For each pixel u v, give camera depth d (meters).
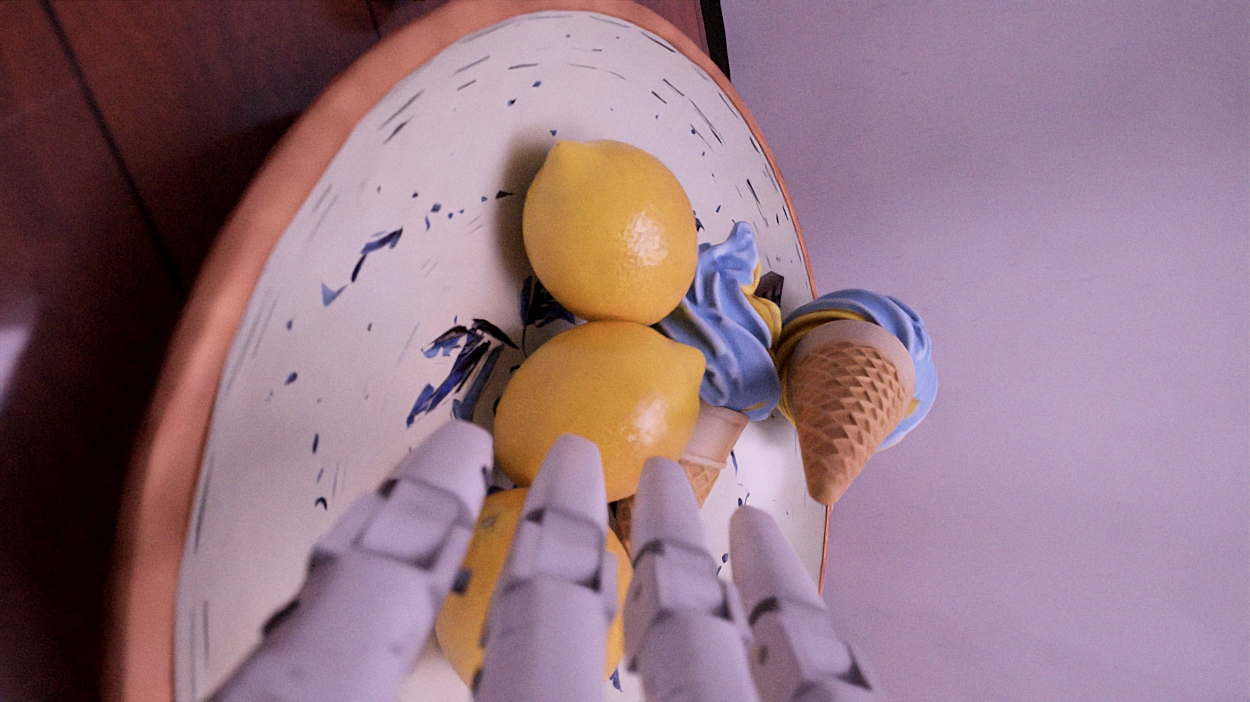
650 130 0.230
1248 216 0.264
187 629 0.089
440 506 0.075
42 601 0.115
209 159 0.140
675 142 0.243
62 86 0.119
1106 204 0.290
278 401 0.118
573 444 0.108
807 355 0.227
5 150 0.112
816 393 0.191
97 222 0.123
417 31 0.114
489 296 0.195
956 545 0.415
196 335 0.083
